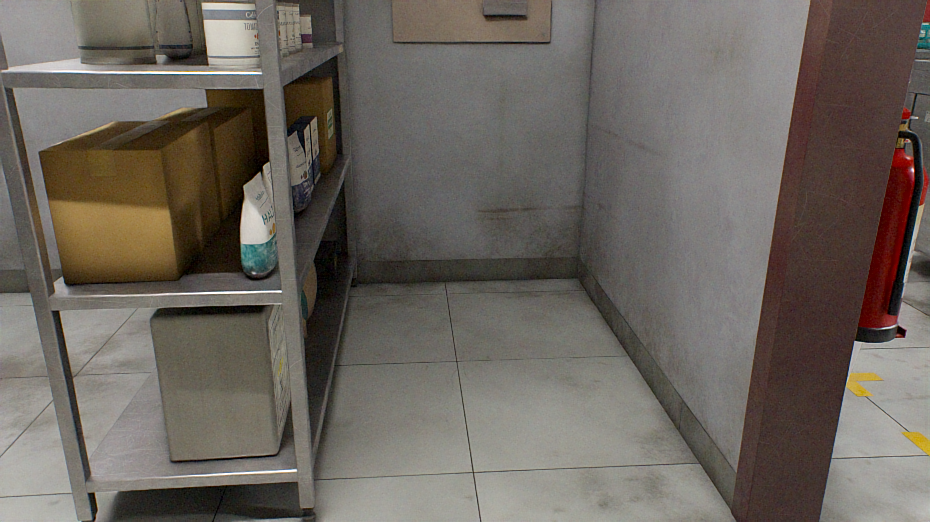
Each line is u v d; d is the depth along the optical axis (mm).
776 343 1413
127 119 2713
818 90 1252
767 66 1430
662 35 2003
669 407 2007
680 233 1899
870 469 1793
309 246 1676
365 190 2872
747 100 1514
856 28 1222
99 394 2132
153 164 1376
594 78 2730
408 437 1913
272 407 1553
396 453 1843
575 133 2861
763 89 1447
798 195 1315
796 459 1509
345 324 2609
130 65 1400
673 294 1960
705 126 1727
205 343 1485
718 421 1694
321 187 2250
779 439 1489
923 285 3003
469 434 1927
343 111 2723
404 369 2279
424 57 2719
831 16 1212
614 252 2513
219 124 1889
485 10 2640
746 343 1542
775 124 1402
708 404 1748
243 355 1502
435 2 2646
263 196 1484
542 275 3051
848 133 1282
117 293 1393
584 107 2829
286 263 1386
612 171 2515
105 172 1372
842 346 1427
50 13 2575
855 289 1387
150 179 1385
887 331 1494
